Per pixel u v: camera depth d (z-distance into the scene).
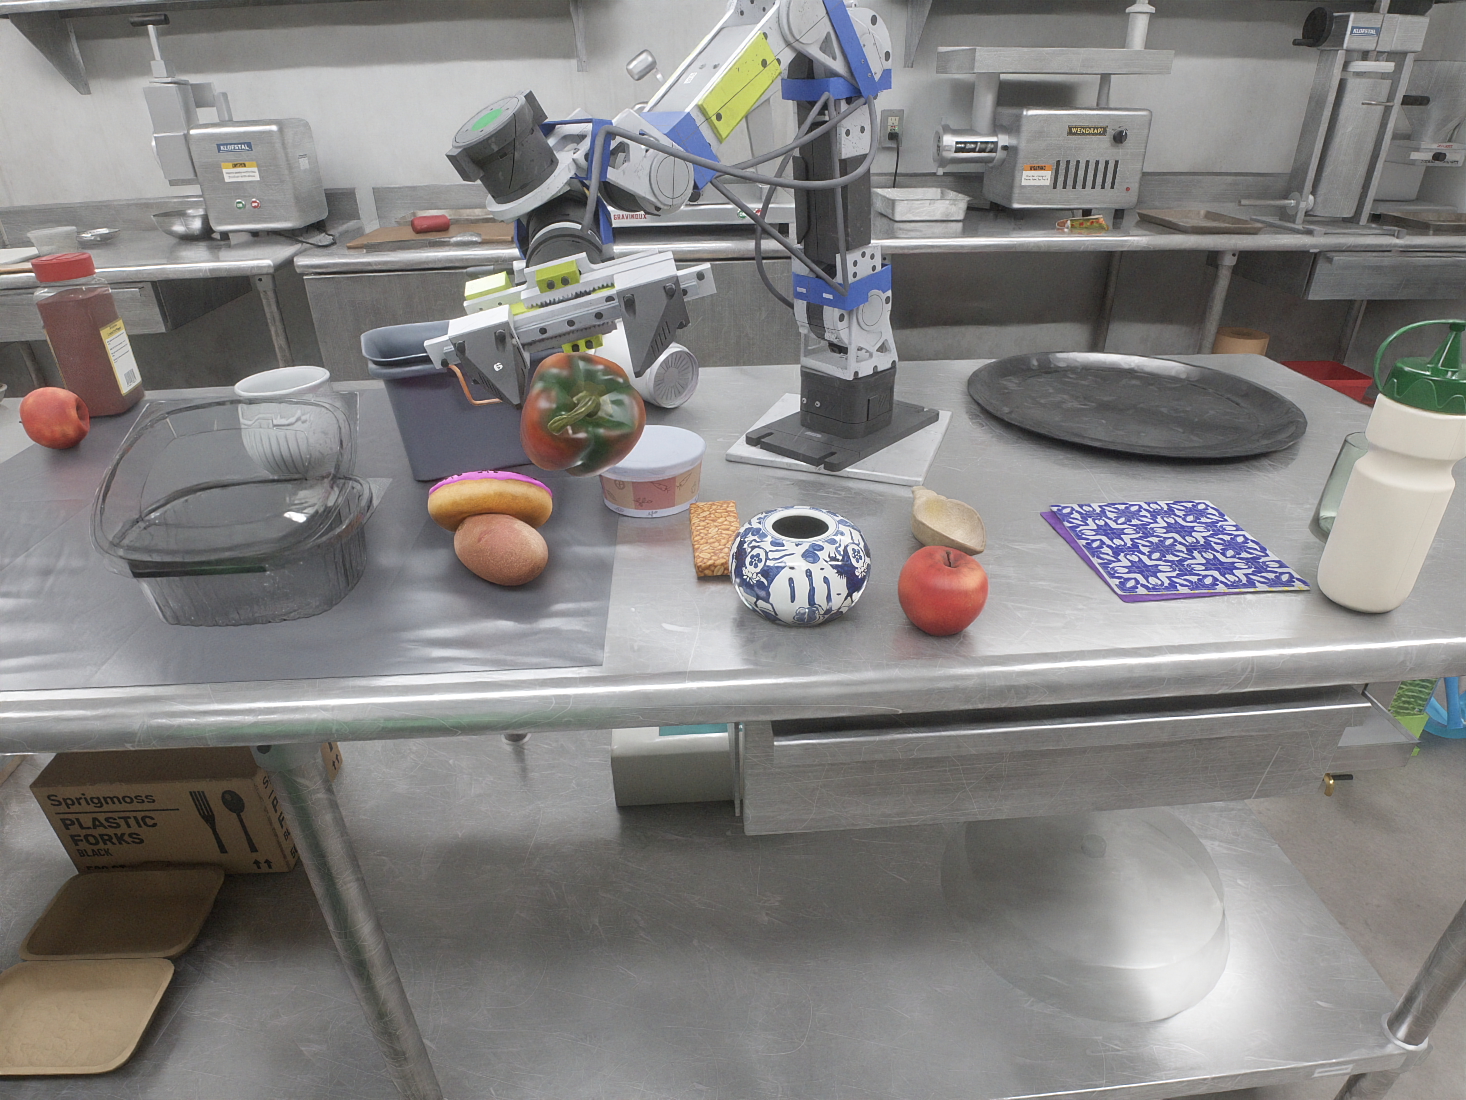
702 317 2.320
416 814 1.325
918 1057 0.978
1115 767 0.691
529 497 0.701
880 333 0.887
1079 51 2.255
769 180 0.612
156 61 2.292
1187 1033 0.992
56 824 1.152
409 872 1.225
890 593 0.678
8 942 1.112
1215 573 0.691
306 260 2.161
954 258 3.010
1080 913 1.147
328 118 2.659
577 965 1.091
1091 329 3.170
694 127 0.659
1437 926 1.381
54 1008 1.026
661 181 0.649
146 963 1.048
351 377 2.334
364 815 1.323
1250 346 2.586
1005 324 3.140
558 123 0.653
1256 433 0.967
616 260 0.580
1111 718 0.631
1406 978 1.300
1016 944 1.107
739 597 0.676
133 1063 0.970
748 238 2.253
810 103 0.775
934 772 0.679
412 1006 1.041
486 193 2.780
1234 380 1.106
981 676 0.594
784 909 1.164
